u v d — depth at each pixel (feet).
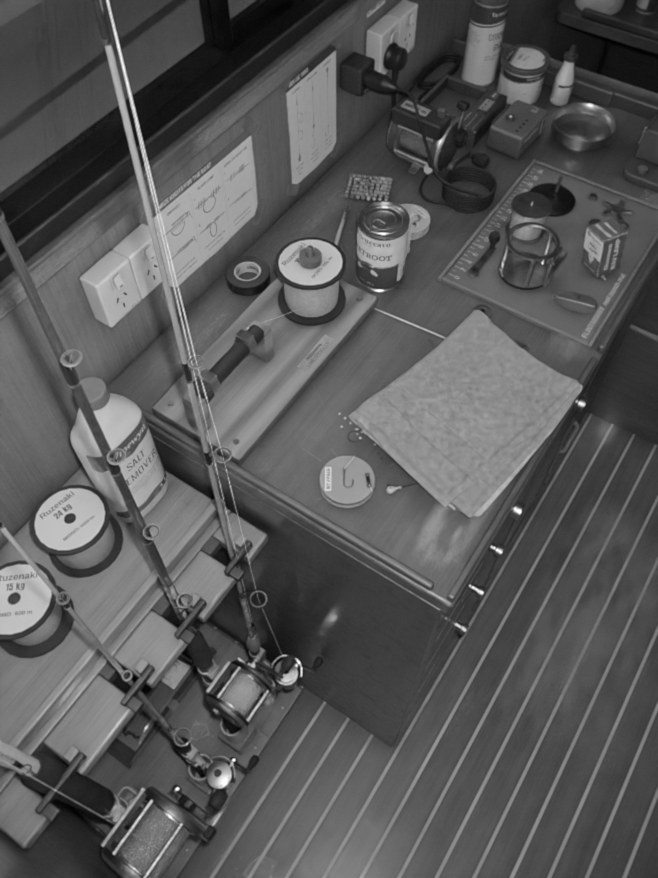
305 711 5.415
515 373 3.301
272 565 3.750
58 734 2.890
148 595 3.155
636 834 4.978
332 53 3.716
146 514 3.402
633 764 5.212
